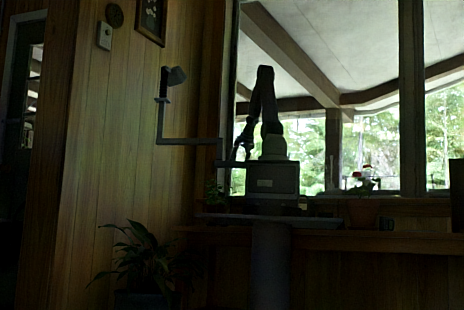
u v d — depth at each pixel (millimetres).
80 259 2319
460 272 2523
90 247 2379
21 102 3987
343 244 2342
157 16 2922
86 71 2398
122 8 2651
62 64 2323
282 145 2078
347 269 2749
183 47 3170
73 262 2280
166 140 2172
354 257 2744
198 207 3185
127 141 2649
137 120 2731
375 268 2690
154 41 2870
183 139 2155
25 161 3862
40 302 2141
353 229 2418
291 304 2841
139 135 2742
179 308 2321
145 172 2777
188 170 3170
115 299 2305
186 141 2149
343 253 2772
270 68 2315
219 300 3022
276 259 1972
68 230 2238
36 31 4054
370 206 2405
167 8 2982
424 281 2583
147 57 2831
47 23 2408
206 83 3316
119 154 2588
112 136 2545
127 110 2658
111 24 2541
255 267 1994
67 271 2246
